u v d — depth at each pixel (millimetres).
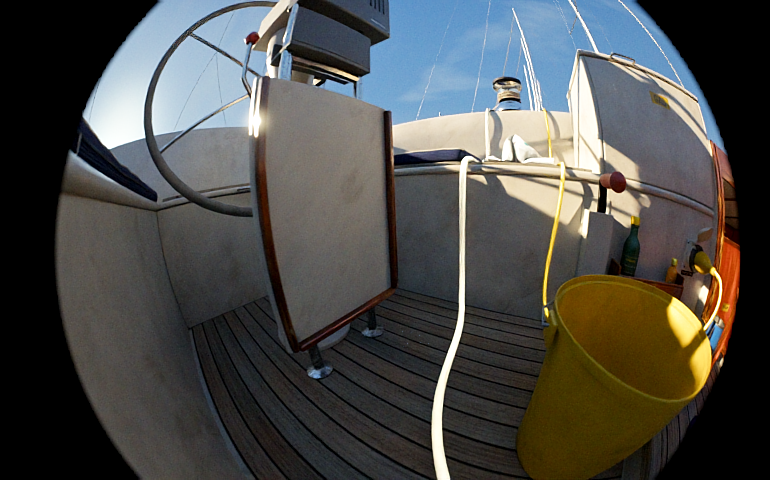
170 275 435
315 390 365
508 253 584
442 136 996
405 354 481
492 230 597
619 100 245
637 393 53
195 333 467
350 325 602
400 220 776
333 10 247
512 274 590
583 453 83
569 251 473
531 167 477
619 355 200
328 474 191
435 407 313
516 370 384
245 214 488
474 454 220
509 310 618
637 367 154
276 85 230
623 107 245
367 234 461
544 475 123
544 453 134
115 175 87
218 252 595
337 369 430
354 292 449
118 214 95
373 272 494
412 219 746
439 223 692
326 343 499
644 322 166
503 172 527
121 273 93
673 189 199
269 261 270
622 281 213
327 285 386
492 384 361
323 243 368
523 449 182
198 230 520
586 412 97
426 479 189
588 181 397
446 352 477
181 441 67
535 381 340
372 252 482
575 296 242
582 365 112
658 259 281
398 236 798
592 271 392
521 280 577
